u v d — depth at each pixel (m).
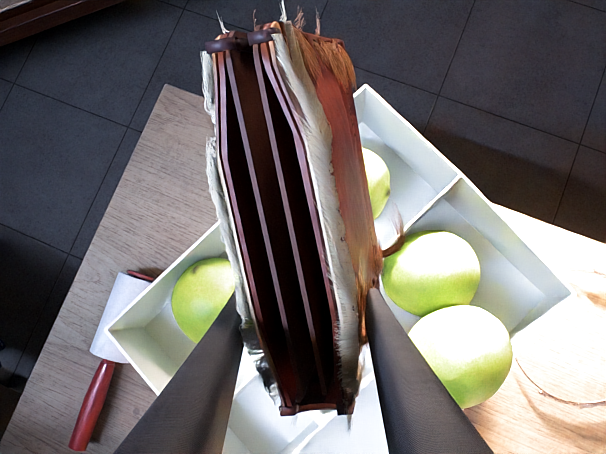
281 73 0.113
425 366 0.108
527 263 0.391
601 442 0.597
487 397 0.326
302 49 0.134
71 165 1.509
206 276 0.374
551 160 1.396
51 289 1.451
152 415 0.092
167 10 1.569
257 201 0.121
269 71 0.112
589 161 1.387
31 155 1.525
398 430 0.094
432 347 0.324
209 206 0.684
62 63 1.568
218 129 0.118
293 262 0.140
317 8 1.529
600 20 1.451
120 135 1.512
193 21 1.555
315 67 0.149
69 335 0.671
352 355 0.126
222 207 0.124
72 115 1.536
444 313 0.340
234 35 0.118
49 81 1.562
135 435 0.087
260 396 0.418
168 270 0.373
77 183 1.498
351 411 0.130
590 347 0.616
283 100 0.113
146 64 1.544
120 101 1.531
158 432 0.087
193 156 0.698
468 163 1.413
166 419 0.091
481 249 0.423
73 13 1.259
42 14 1.234
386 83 1.471
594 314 0.622
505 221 0.366
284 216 0.137
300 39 0.133
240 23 1.541
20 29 1.250
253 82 0.127
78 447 0.612
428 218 0.431
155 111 0.714
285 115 0.114
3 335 1.440
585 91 1.420
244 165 0.131
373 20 1.507
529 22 1.467
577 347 0.617
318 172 0.113
